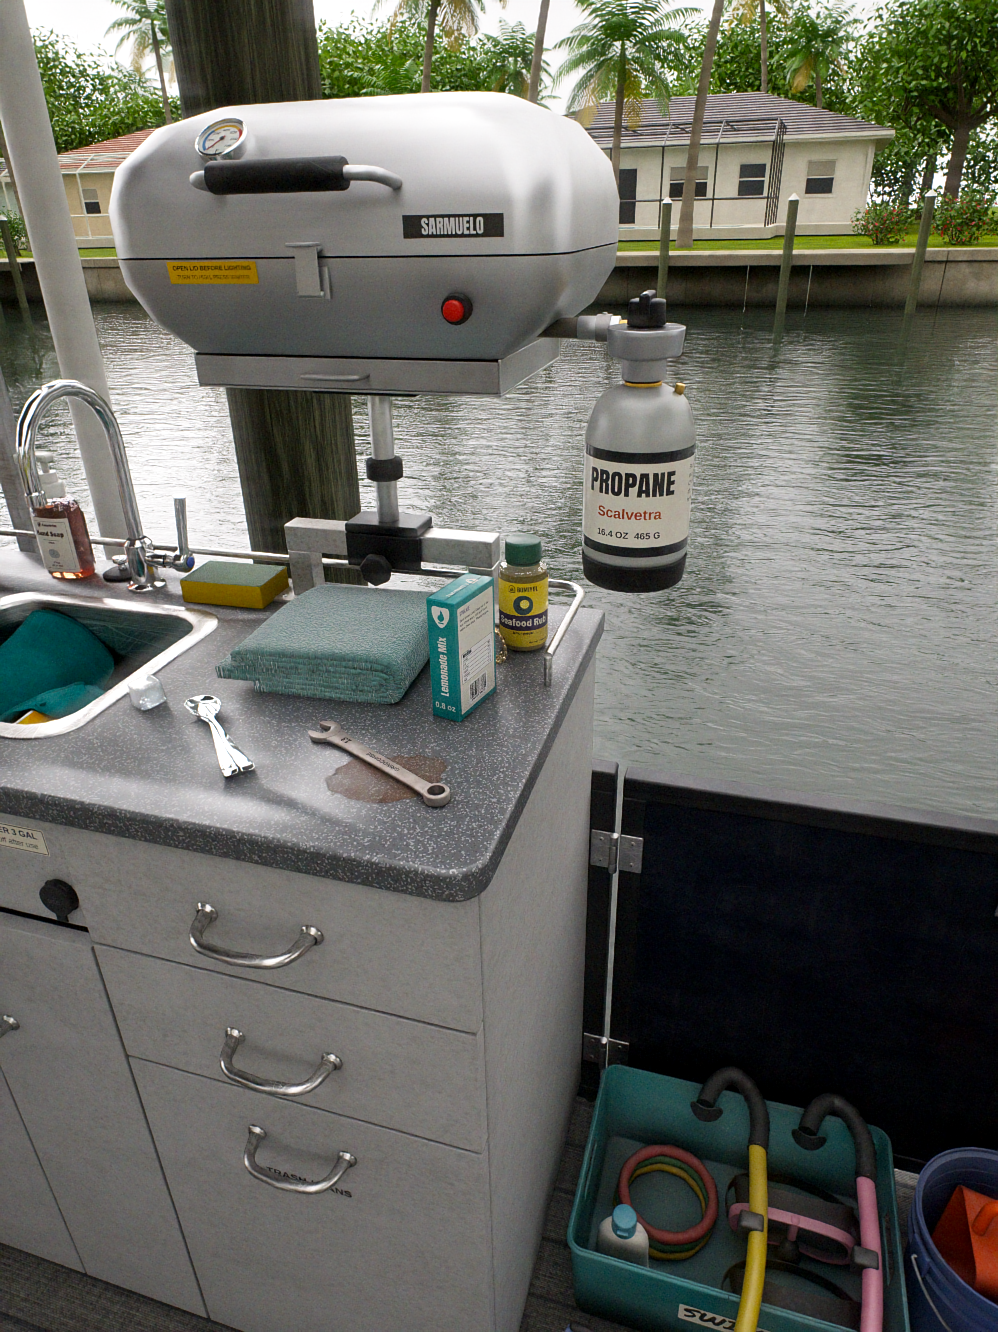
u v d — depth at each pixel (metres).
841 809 1.072
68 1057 0.930
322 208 0.762
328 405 1.492
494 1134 0.823
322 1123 0.844
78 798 0.720
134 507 1.078
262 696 0.866
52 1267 1.246
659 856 1.185
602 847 1.199
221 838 0.682
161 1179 0.992
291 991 0.768
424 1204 0.855
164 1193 1.005
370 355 0.844
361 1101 0.809
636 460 0.746
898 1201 1.302
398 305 0.789
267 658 0.854
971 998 1.140
